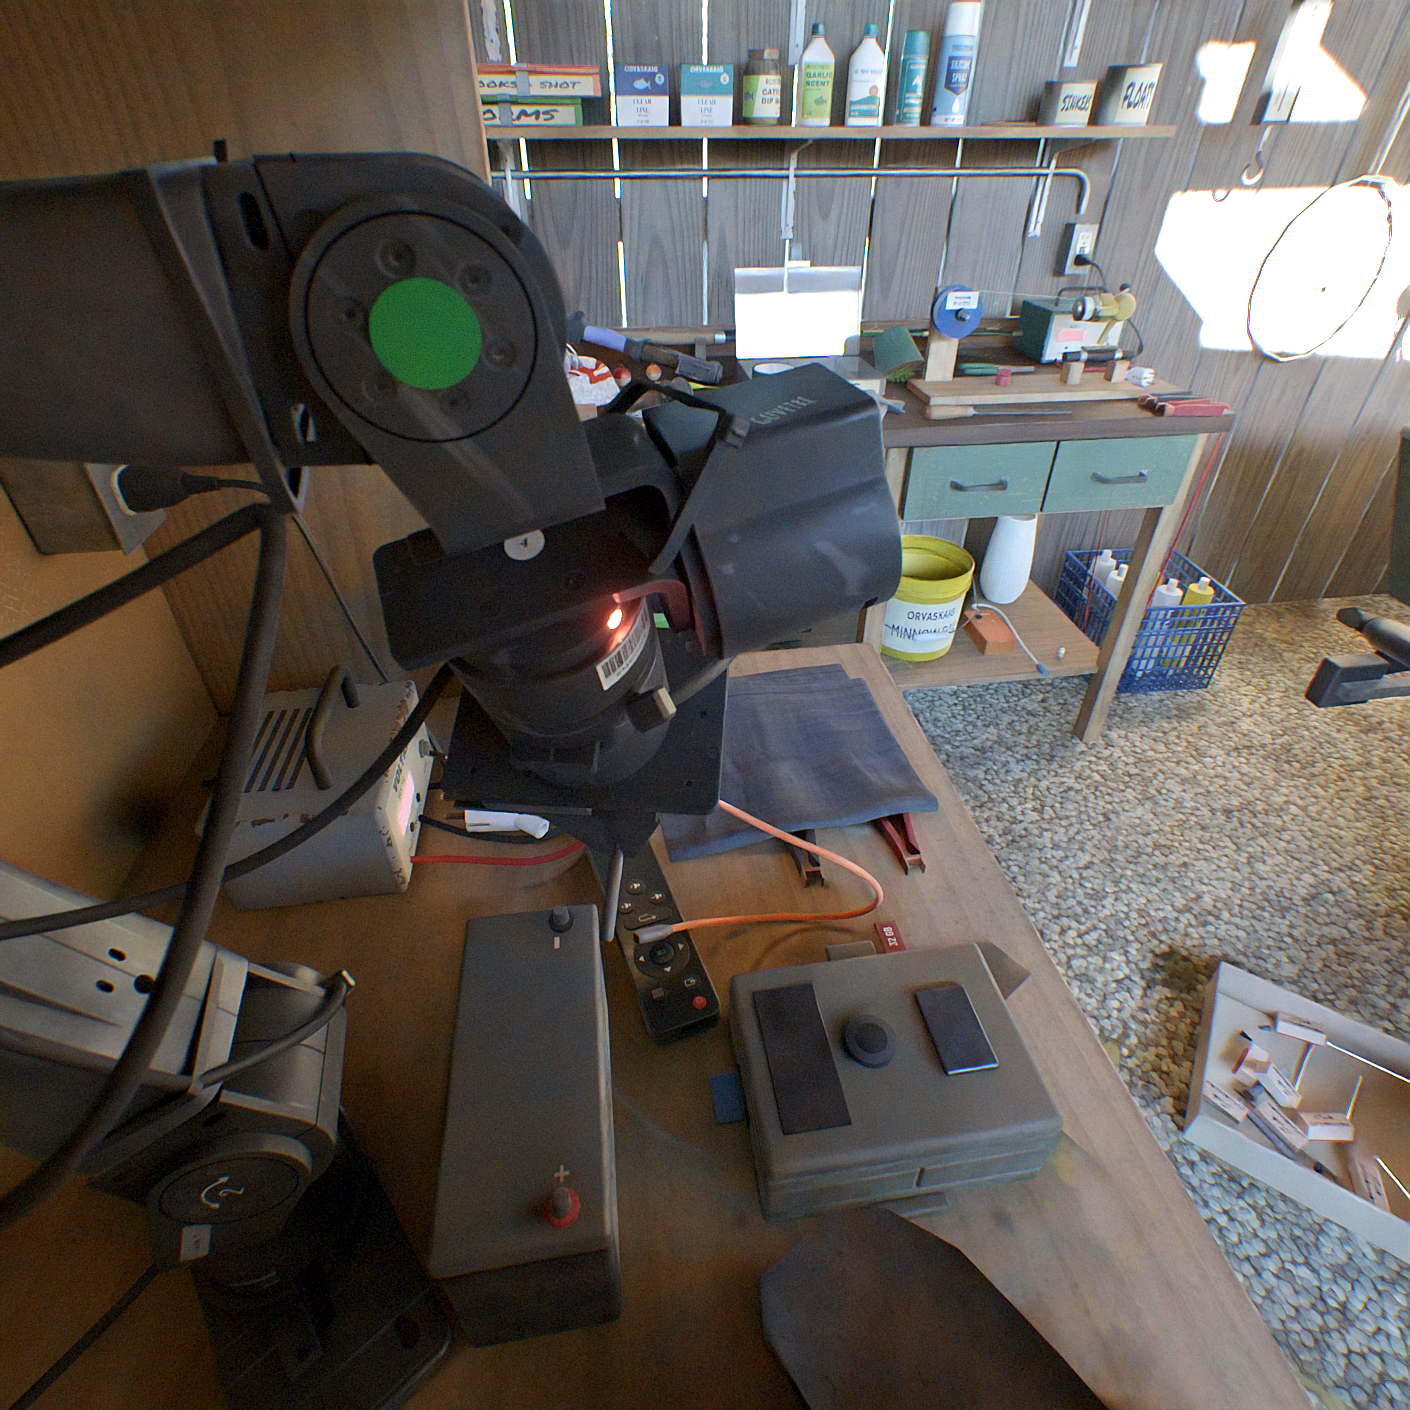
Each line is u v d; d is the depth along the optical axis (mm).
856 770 619
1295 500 2406
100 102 451
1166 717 2125
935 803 585
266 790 495
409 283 148
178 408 153
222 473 574
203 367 150
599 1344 339
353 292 146
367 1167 385
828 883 542
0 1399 329
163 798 596
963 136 1549
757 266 1812
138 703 574
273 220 143
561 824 340
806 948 500
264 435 157
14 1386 332
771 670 749
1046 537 2348
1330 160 1869
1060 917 1594
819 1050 386
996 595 2162
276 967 332
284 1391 320
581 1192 302
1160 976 1485
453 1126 322
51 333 141
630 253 1758
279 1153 280
